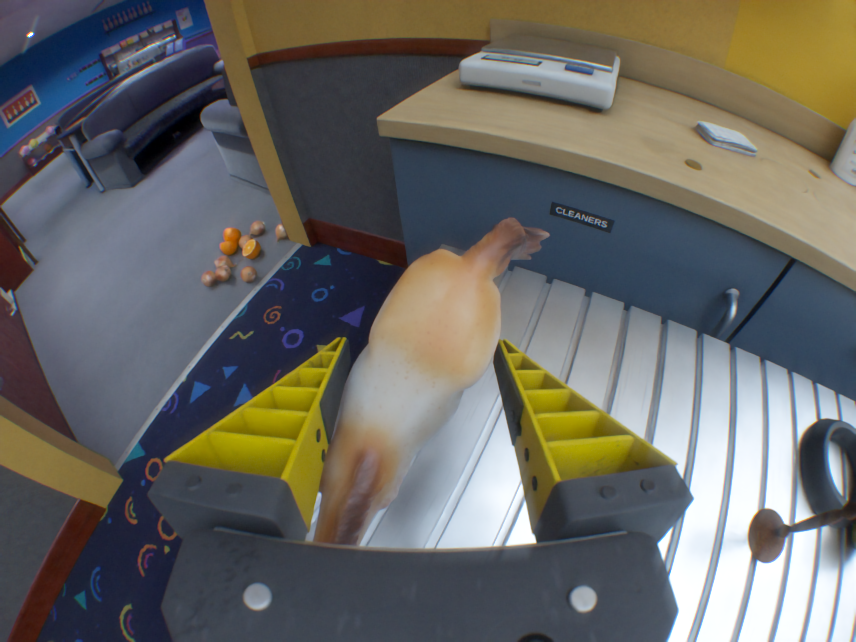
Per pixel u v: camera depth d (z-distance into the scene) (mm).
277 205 1555
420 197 565
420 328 132
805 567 183
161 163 2819
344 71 927
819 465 225
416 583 57
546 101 479
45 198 3306
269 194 2060
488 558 62
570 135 399
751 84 445
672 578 223
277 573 57
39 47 4020
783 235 285
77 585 723
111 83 4163
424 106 478
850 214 307
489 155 449
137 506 950
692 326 475
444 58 781
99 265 1878
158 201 2282
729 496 255
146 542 872
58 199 3061
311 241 1672
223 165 2468
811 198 325
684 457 289
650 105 491
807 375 388
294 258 1652
